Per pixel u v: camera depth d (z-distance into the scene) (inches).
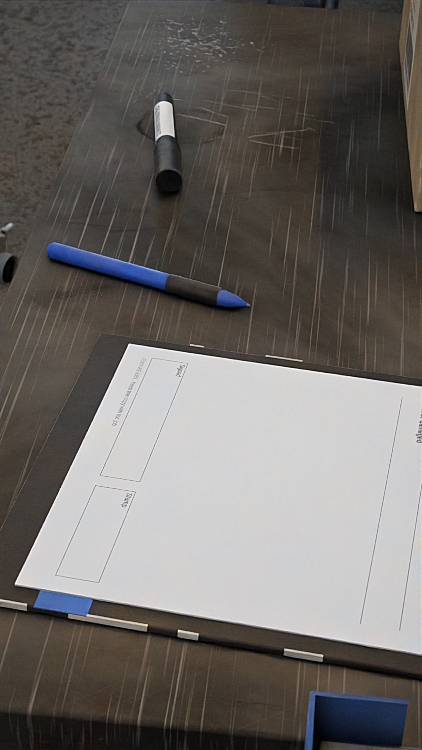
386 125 44.78
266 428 31.56
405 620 26.89
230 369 33.35
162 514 29.11
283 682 25.81
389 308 36.13
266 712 25.22
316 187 41.27
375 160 42.79
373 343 34.82
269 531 28.80
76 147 42.82
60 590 27.22
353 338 34.96
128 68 47.67
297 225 39.43
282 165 42.33
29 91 122.80
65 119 118.59
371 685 25.82
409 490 30.00
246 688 25.66
